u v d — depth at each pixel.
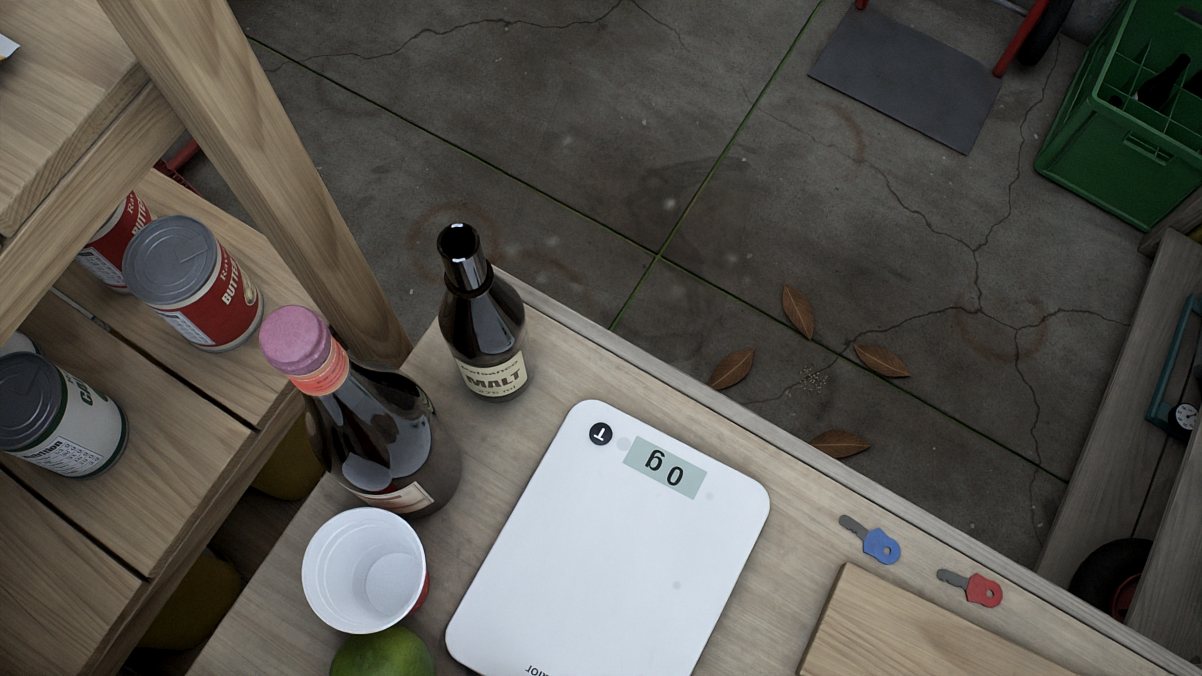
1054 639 0.646
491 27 1.951
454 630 0.634
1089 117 1.618
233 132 0.454
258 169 0.490
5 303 0.420
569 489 0.670
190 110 0.440
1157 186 1.653
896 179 1.816
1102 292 1.728
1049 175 1.798
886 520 0.679
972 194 1.805
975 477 1.597
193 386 0.810
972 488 1.590
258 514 1.058
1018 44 1.790
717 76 1.905
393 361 0.816
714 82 1.899
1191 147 1.750
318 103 1.882
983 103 1.877
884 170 1.824
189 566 0.740
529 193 1.803
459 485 0.689
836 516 0.680
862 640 0.630
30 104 0.413
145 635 0.860
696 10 1.969
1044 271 1.744
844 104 1.881
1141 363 1.547
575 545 0.655
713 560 0.651
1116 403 1.521
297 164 0.522
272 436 0.763
